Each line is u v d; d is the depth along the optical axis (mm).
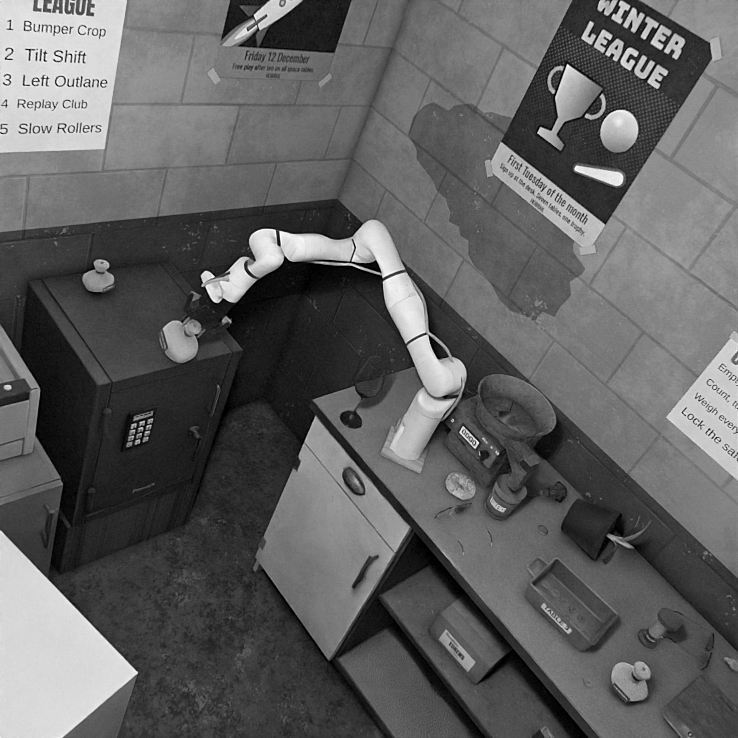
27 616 1541
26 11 1744
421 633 2288
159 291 2399
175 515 2766
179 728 2321
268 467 3209
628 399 2191
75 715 1436
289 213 2773
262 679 2523
